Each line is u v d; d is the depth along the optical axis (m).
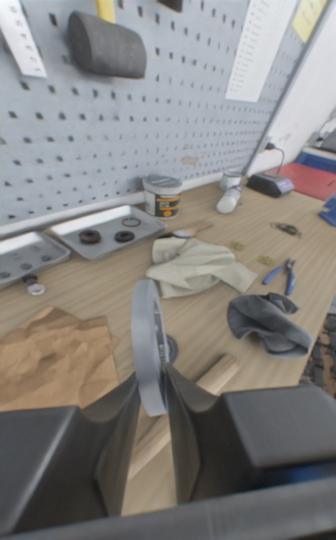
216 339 0.309
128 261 0.412
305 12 0.473
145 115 0.391
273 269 0.459
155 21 0.292
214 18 0.345
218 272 0.404
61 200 0.404
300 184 1.022
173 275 0.371
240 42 0.413
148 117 0.399
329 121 1.329
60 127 0.310
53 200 0.392
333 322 1.154
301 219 0.687
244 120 0.636
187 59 0.366
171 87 0.385
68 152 0.345
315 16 0.506
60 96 0.282
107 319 0.309
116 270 0.388
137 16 0.274
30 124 0.282
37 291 0.318
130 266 0.402
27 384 0.232
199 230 0.540
